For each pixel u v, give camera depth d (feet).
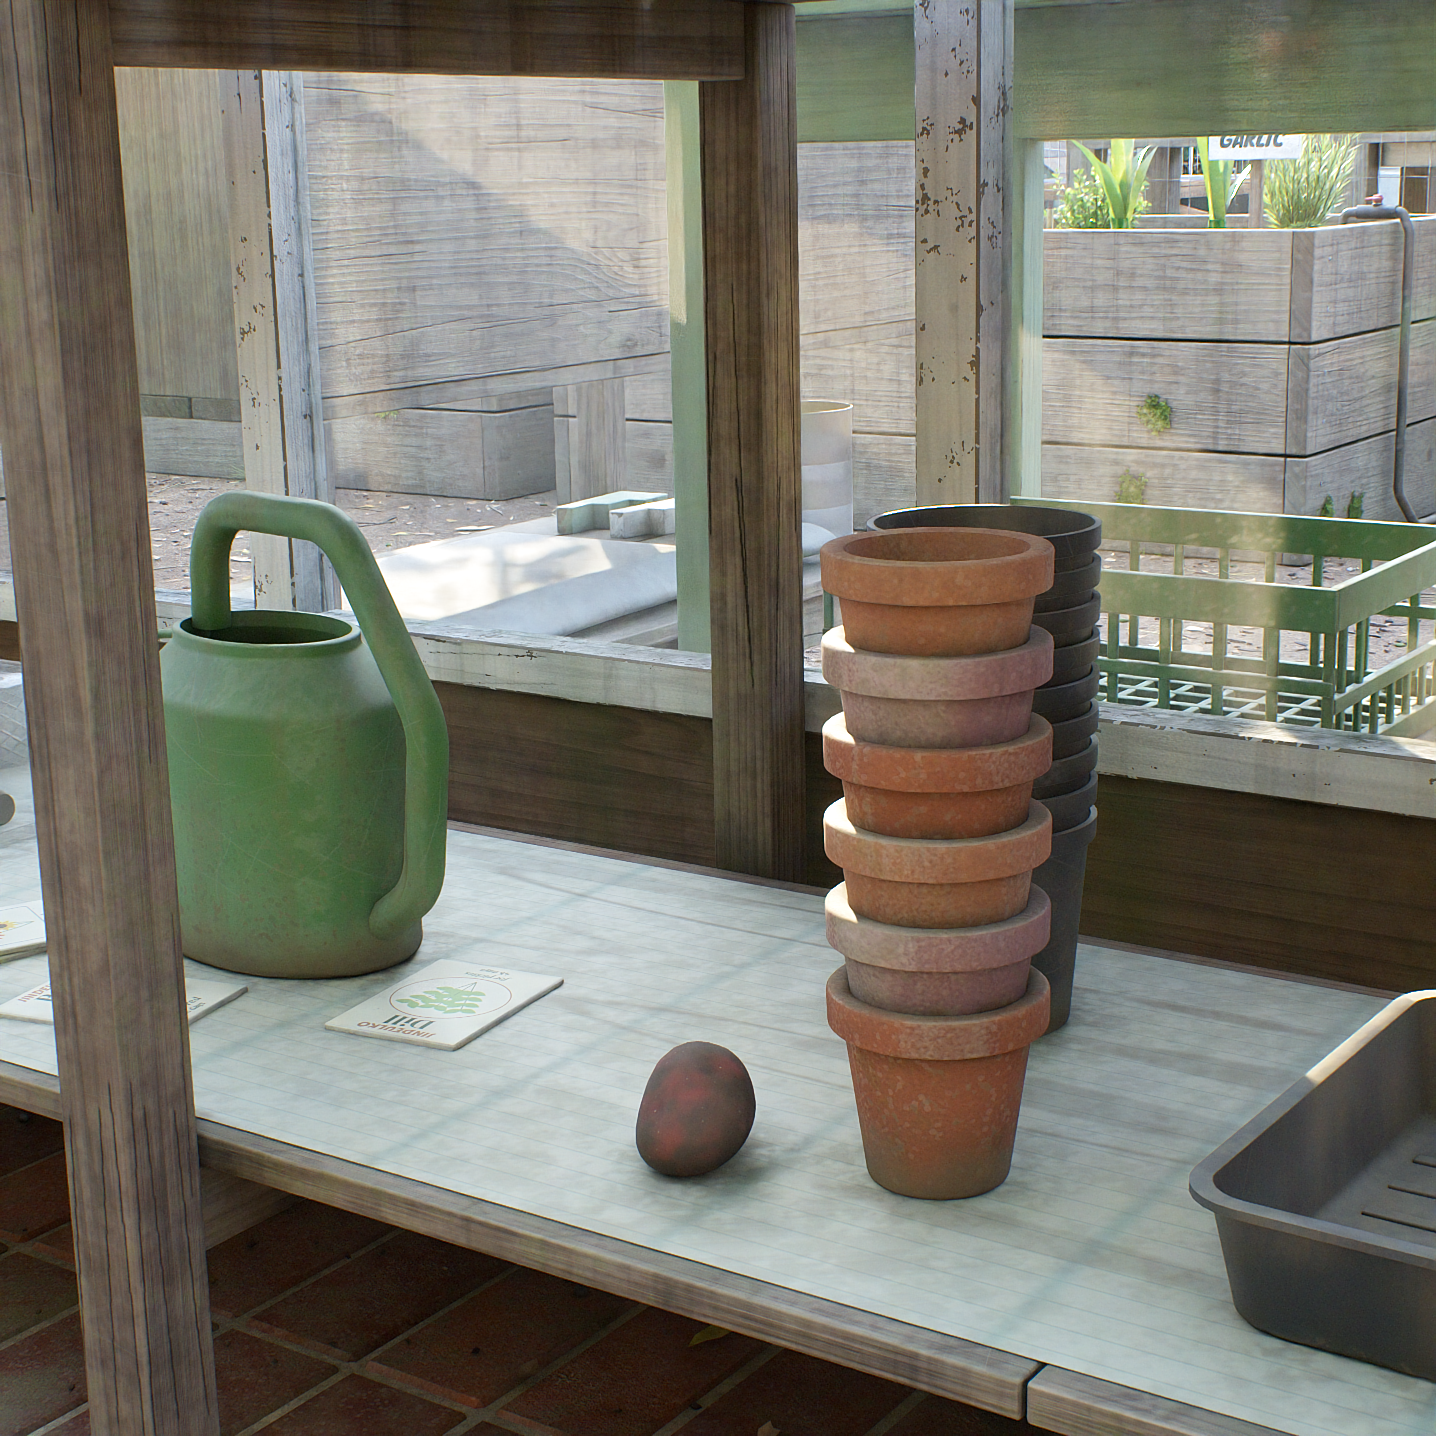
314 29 3.661
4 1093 3.992
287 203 5.736
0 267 3.321
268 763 4.299
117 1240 3.622
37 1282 4.961
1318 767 4.450
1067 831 3.934
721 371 4.812
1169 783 4.702
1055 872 3.950
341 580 4.253
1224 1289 3.134
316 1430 4.354
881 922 3.325
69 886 3.514
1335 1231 2.861
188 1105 3.663
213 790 4.362
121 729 3.464
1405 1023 3.584
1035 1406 2.912
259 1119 3.762
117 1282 3.644
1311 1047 3.968
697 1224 3.358
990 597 3.159
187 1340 3.719
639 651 5.429
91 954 3.517
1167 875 4.746
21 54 3.209
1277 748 4.489
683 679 5.263
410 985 4.328
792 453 4.882
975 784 3.213
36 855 5.244
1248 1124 3.180
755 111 4.642
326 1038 4.106
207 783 4.366
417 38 3.854
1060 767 3.890
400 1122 3.739
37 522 3.387
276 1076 3.939
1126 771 4.681
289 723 4.274
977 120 4.581
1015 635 3.239
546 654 5.475
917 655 3.206
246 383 5.849
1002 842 3.247
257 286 5.761
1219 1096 3.771
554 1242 3.326
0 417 3.387
